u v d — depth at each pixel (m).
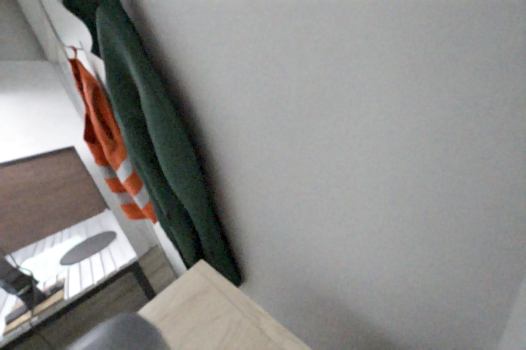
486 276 0.162
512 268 0.149
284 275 0.387
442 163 0.153
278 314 0.482
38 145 1.529
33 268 1.139
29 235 1.432
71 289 0.910
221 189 0.425
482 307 0.173
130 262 1.027
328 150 0.214
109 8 0.334
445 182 0.156
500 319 0.167
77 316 1.596
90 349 0.081
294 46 0.195
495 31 0.113
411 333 0.236
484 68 0.121
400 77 0.149
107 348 0.080
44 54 1.618
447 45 0.127
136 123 0.380
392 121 0.164
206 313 0.240
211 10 0.248
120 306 1.597
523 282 0.146
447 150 0.147
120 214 1.973
